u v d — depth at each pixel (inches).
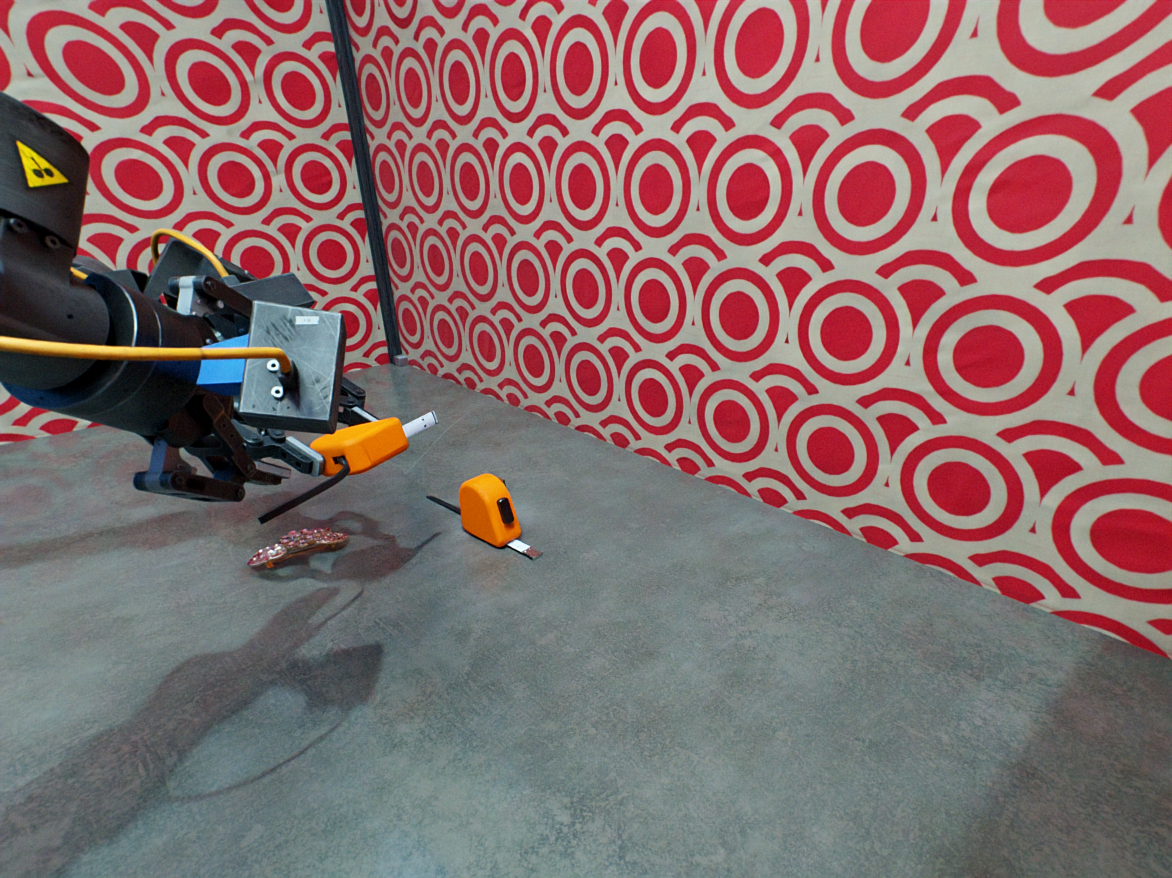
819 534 29.00
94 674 22.62
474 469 35.58
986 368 23.19
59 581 27.45
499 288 41.50
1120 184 19.66
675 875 15.91
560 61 32.63
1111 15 19.12
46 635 24.54
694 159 28.86
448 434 40.03
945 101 21.86
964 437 24.35
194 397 16.93
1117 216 19.86
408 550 28.57
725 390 31.23
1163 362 20.10
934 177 22.63
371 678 21.82
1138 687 21.20
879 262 24.63
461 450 37.86
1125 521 21.84
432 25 38.62
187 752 19.56
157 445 16.61
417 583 26.40
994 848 16.58
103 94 38.80
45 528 31.23
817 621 23.84
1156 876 16.41
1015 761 18.70
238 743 19.73
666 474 34.51
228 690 21.61
